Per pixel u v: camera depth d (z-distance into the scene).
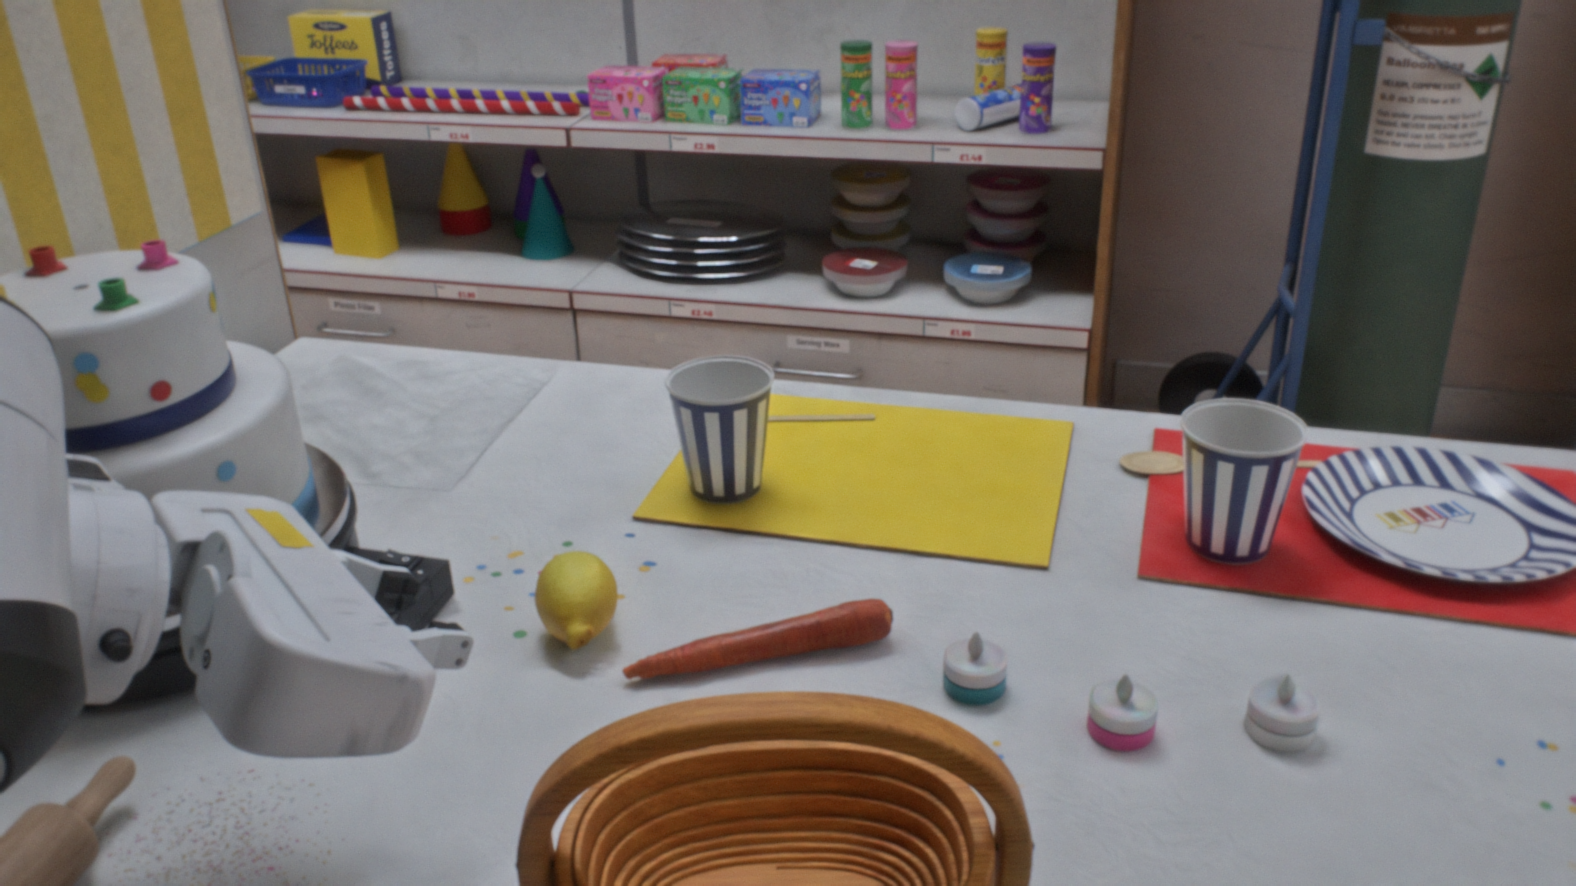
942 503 0.958
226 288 1.229
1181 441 1.030
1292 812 0.676
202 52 1.168
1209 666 0.785
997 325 2.339
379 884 0.654
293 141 3.061
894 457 1.023
